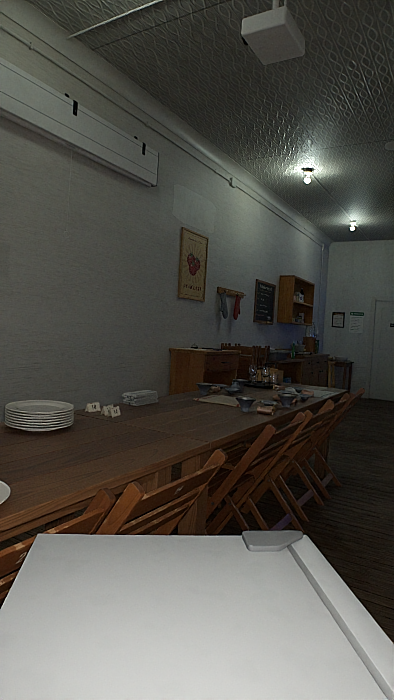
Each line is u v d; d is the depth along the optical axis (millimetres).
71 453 1478
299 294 7805
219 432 1931
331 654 467
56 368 3385
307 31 2929
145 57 3351
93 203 3589
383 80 3433
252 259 6269
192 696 400
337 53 3143
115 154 3620
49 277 3266
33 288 3151
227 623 512
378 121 4111
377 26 2817
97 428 1860
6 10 2760
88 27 3020
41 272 3201
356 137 4487
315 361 7608
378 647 480
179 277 4712
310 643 483
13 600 525
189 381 4541
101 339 3786
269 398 3051
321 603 561
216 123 4402
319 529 2755
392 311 8964
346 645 482
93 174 3563
